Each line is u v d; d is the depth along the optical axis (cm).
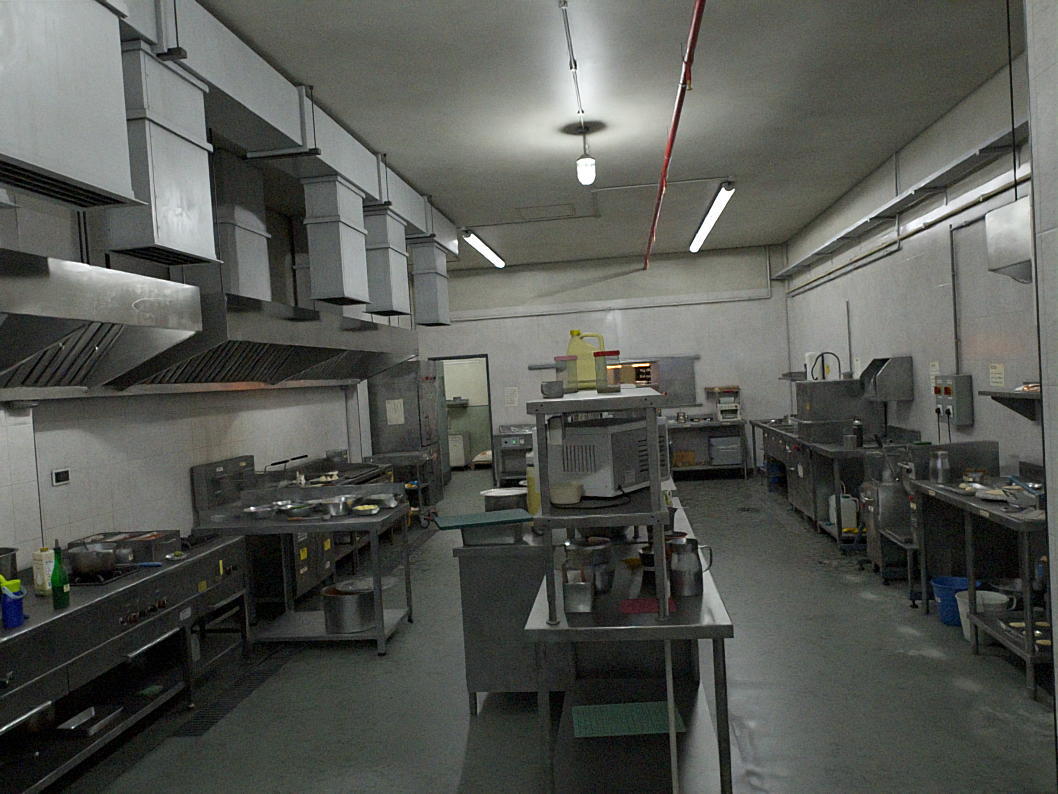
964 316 588.4
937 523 527.1
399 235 676.9
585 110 540.6
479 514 421.7
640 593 296.4
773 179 779.6
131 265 543.0
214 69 363.3
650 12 398.7
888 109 580.4
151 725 417.5
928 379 665.1
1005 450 536.8
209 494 602.5
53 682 334.2
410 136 573.2
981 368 565.5
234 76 382.5
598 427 290.6
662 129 594.4
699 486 1132.2
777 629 505.9
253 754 376.3
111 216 318.7
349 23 390.0
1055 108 150.0
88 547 411.3
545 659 265.9
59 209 475.7
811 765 333.6
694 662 374.5
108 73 207.7
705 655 468.3
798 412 836.2
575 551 340.4
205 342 480.5
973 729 356.3
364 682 459.5
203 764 369.3
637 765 297.9
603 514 261.8
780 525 827.0
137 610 391.2
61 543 461.0
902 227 704.5
